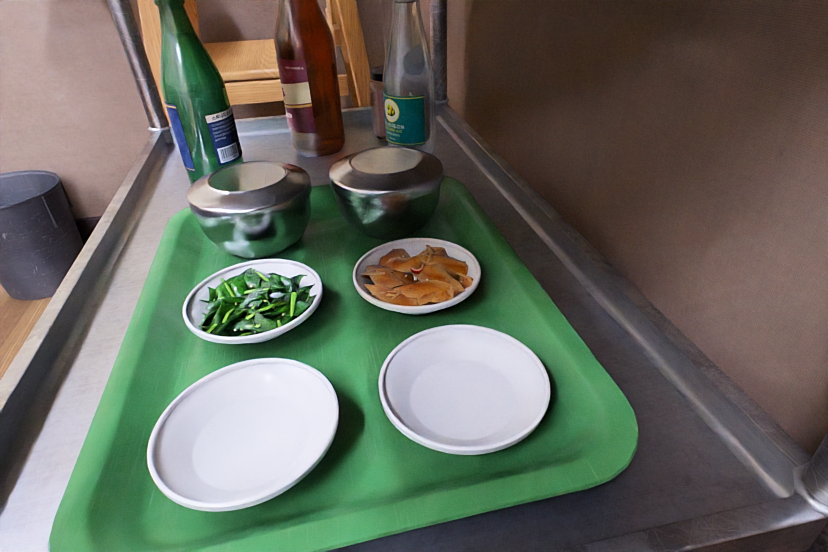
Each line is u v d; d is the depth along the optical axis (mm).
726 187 335
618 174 447
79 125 1422
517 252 471
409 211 458
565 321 353
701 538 229
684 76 356
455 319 390
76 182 1499
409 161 474
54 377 360
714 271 356
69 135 1430
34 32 1293
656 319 351
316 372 314
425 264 415
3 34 1284
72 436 318
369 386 336
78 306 416
